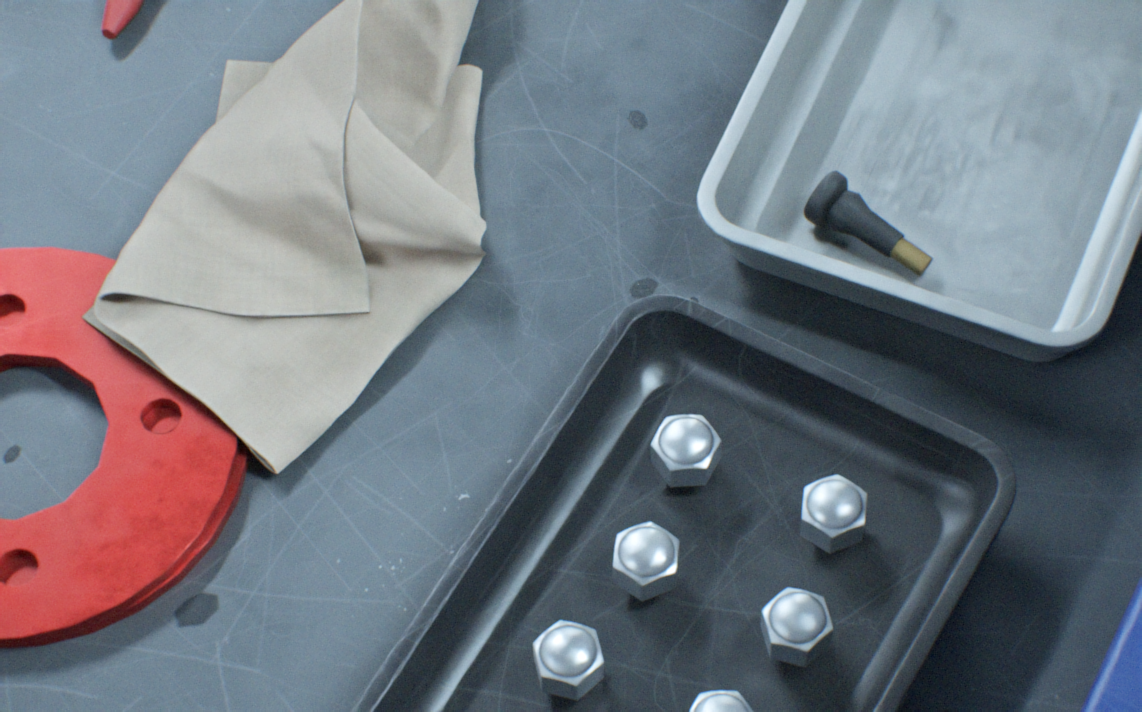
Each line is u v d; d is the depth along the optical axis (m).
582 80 1.005
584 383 0.905
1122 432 0.927
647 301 0.921
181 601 0.901
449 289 0.955
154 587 0.897
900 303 0.923
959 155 0.983
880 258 0.961
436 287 0.953
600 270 0.963
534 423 0.933
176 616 0.898
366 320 0.949
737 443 0.916
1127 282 0.957
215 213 0.967
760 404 0.921
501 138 0.993
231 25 1.021
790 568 0.892
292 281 0.956
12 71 1.012
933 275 0.958
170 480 0.912
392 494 0.920
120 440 0.920
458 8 0.997
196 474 0.913
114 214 0.979
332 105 0.958
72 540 0.901
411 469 0.924
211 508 0.907
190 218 0.966
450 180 0.980
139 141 0.995
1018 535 0.908
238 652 0.891
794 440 0.916
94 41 1.018
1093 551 0.904
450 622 0.872
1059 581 0.899
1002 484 0.883
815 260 0.928
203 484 0.911
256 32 1.019
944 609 0.861
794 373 0.910
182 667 0.889
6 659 0.891
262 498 0.920
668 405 0.923
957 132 0.988
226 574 0.905
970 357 0.943
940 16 1.015
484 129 0.995
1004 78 1.000
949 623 0.892
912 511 0.902
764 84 0.965
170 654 0.891
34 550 0.900
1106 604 0.895
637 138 0.992
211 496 0.909
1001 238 0.965
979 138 0.987
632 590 0.878
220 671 0.888
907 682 0.849
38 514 0.907
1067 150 0.983
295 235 0.958
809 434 0.916
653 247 0.968
